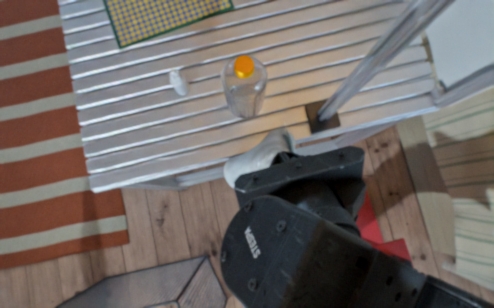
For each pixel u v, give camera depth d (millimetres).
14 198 1411
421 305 161
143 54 653
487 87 504
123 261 1368
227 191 1397
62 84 1477
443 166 1056
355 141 1060
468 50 541
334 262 156
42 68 1490
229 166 591
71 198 1405
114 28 659
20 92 1477
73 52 657
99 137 640
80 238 1377
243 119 635
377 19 650
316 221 149
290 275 146
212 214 1385
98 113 639
